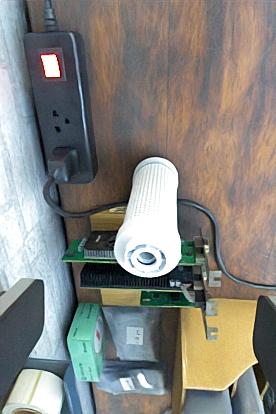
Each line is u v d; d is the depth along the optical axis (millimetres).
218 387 363
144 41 319
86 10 311
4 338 81
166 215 267
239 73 324
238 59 317
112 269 392
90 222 440
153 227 241
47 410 249
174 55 322
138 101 349
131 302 479
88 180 370
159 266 254
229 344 413
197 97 340
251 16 298
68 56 304
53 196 440
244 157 368
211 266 456
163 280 375
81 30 320
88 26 317
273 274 451
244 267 450
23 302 92
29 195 364
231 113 345
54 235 448
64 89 320
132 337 532
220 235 427
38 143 385
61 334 491
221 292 480
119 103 353
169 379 610
